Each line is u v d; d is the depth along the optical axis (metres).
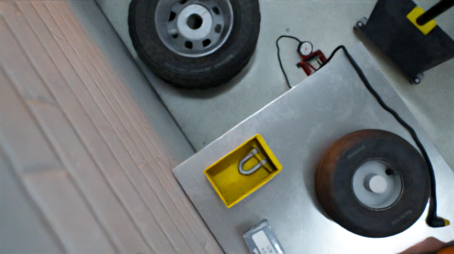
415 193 0.783
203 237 0.773
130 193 0.514
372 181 0.792
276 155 0.879
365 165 0.825
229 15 1.654
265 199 0.873
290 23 1.814
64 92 0.522
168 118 1.631
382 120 0.879
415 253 0.857
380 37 1.691
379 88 0.884
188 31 1.696
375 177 0.793
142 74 1.791
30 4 0.651
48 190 0.317
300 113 0.884
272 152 0.880
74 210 0.337
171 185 0.801
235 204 0.874
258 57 1.807
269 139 0.882
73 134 0.453
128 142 0.685
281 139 0.882
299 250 0.864
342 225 0.799
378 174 0.823
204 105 1.798
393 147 0.790
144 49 1.629
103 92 0.753
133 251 0.401
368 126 0.879
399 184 0.805
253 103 1.793
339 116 0.882
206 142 1.786
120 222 0.418
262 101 1.793
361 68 0.888
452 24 1.795
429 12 1.581
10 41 0.452
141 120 0.961
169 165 0.930
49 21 0.703
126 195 0.493
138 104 1.083
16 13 0.544
